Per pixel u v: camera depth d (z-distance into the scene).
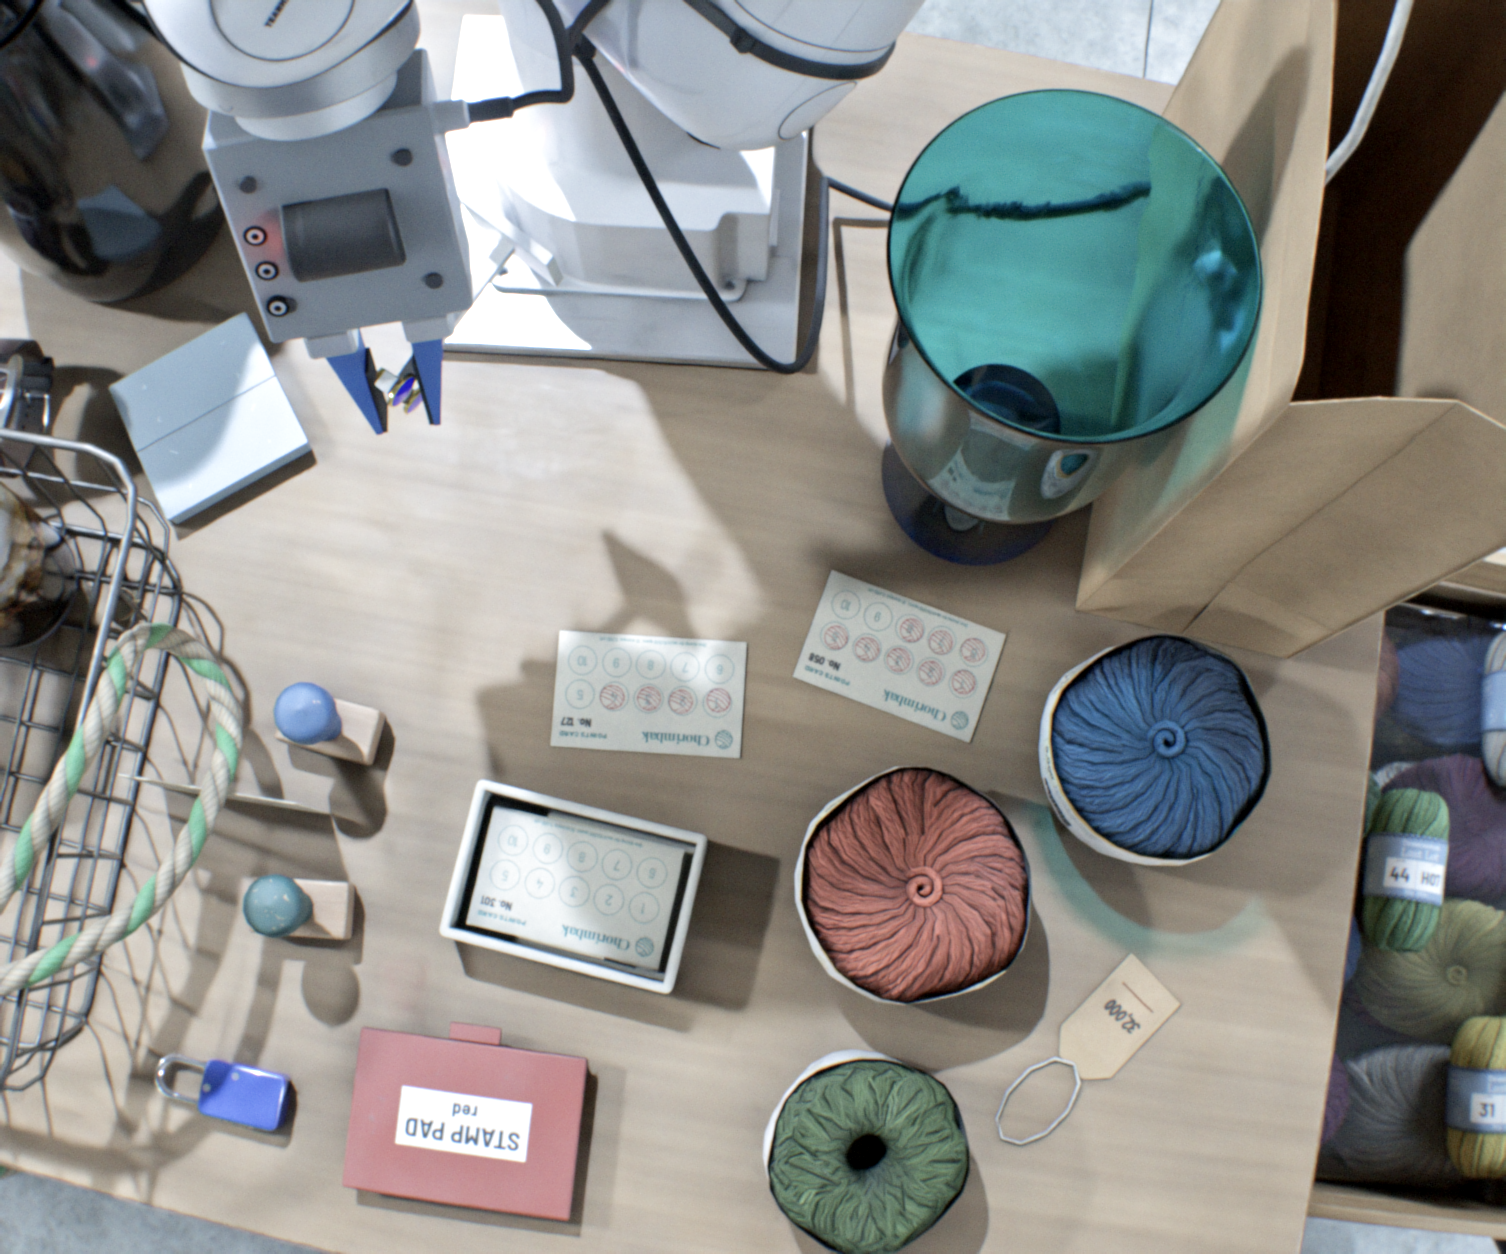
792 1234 0.682
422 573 0.742
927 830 0.654
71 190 0.648
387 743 0.725
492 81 0.701
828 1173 0.634
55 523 0.742
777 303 0.759
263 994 0.701
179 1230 1.522
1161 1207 0.685
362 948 0.706
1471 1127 1.216
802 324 0.768
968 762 0.726
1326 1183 1.312
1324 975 0.706
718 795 0.722
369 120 0.472
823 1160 0.635
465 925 0.705
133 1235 1.520
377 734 0.713
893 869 0.651
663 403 0.760
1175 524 0.582
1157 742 0.666
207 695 0.729
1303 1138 0.691
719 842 0.718
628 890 0.696
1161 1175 0.688
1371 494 0.532
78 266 0.704
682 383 0.762
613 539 0.746
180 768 0.722
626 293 0.754
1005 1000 0.704
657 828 0.689
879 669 0.733
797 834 0.719
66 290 0.745
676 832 0.689
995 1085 0.696
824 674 0.733
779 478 0.753
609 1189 0.686
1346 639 0.739
